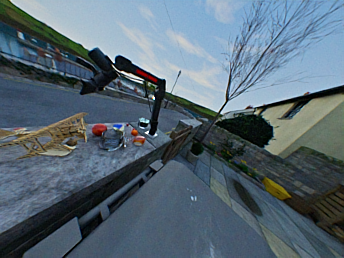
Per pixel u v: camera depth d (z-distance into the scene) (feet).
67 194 0.731
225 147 10.733
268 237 4.035
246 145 9.605
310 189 7.480
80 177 0.861
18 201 0.596
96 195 1.147
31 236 0.718
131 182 0.951
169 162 1.366
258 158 9.143
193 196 0.909
